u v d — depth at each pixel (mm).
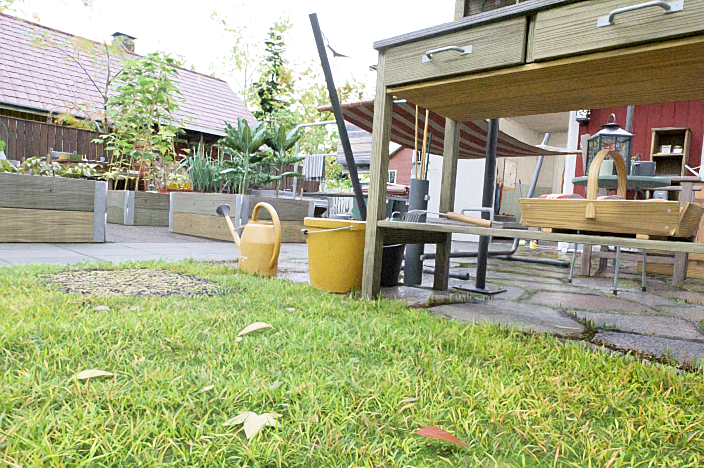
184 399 660
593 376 893
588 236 1075
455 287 1929
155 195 5320
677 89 1247
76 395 629
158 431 536
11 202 2523
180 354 862
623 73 1150
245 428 575
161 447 500
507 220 8474
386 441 559
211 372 729
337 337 1047
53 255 2143
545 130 9892
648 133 5462
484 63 1233
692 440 644
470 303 1609
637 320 1507
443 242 1853
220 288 1554
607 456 549
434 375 796
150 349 835
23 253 2139
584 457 573
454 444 581
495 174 6831
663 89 1255
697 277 3203
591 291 2146
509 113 1639
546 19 1125
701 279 3147
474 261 3399
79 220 2783
